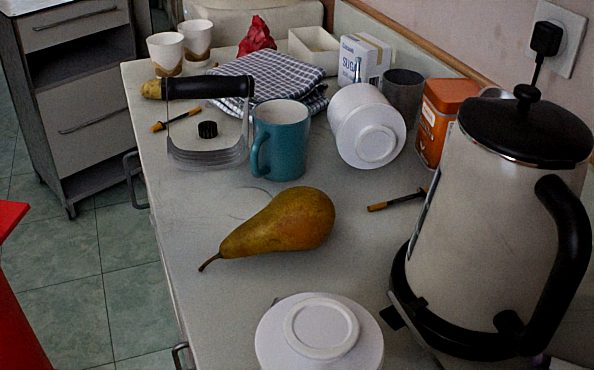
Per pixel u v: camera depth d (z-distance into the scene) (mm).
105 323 1568
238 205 651
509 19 685
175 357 755
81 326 1552
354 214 641
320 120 836
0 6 1518
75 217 1992
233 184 687
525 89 396
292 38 1027
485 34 741
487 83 748
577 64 592
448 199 425
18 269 1740
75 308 1610
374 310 516
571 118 403
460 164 405
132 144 2010
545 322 356
